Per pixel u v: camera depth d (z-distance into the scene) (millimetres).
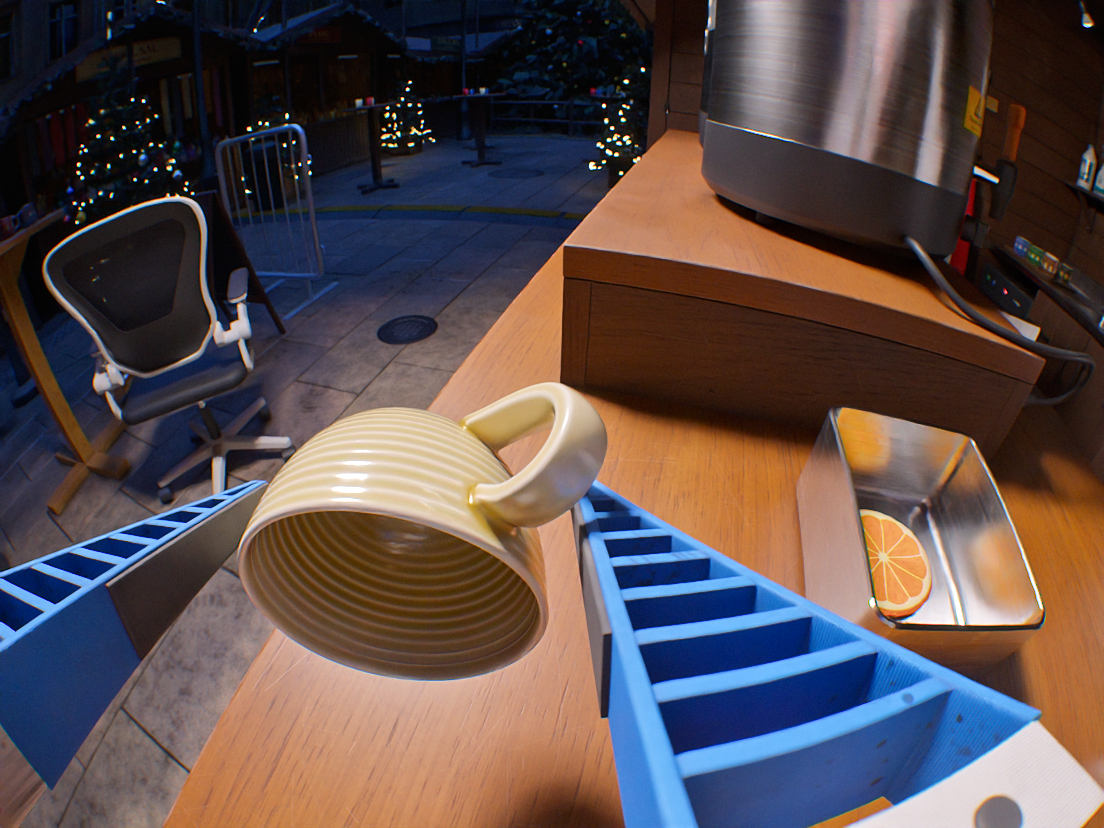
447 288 2751
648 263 266
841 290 245
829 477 202
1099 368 806
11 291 880
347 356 2141
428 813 123
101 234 724
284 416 1775
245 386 1936
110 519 1236
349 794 124
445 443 90
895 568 197
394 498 72
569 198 4657
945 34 172
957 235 287
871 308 239
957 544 195
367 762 136
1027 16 767
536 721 157
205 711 817
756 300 260
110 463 1398
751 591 54
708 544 227
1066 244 1292
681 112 1683
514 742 150
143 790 573
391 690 163
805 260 282
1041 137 1087
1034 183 1232
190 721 781
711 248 281
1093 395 833
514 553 80
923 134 224
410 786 131
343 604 111
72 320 2745
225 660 949
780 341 270
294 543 103
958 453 210
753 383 292
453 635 114
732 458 277
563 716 159
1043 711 116
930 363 244
